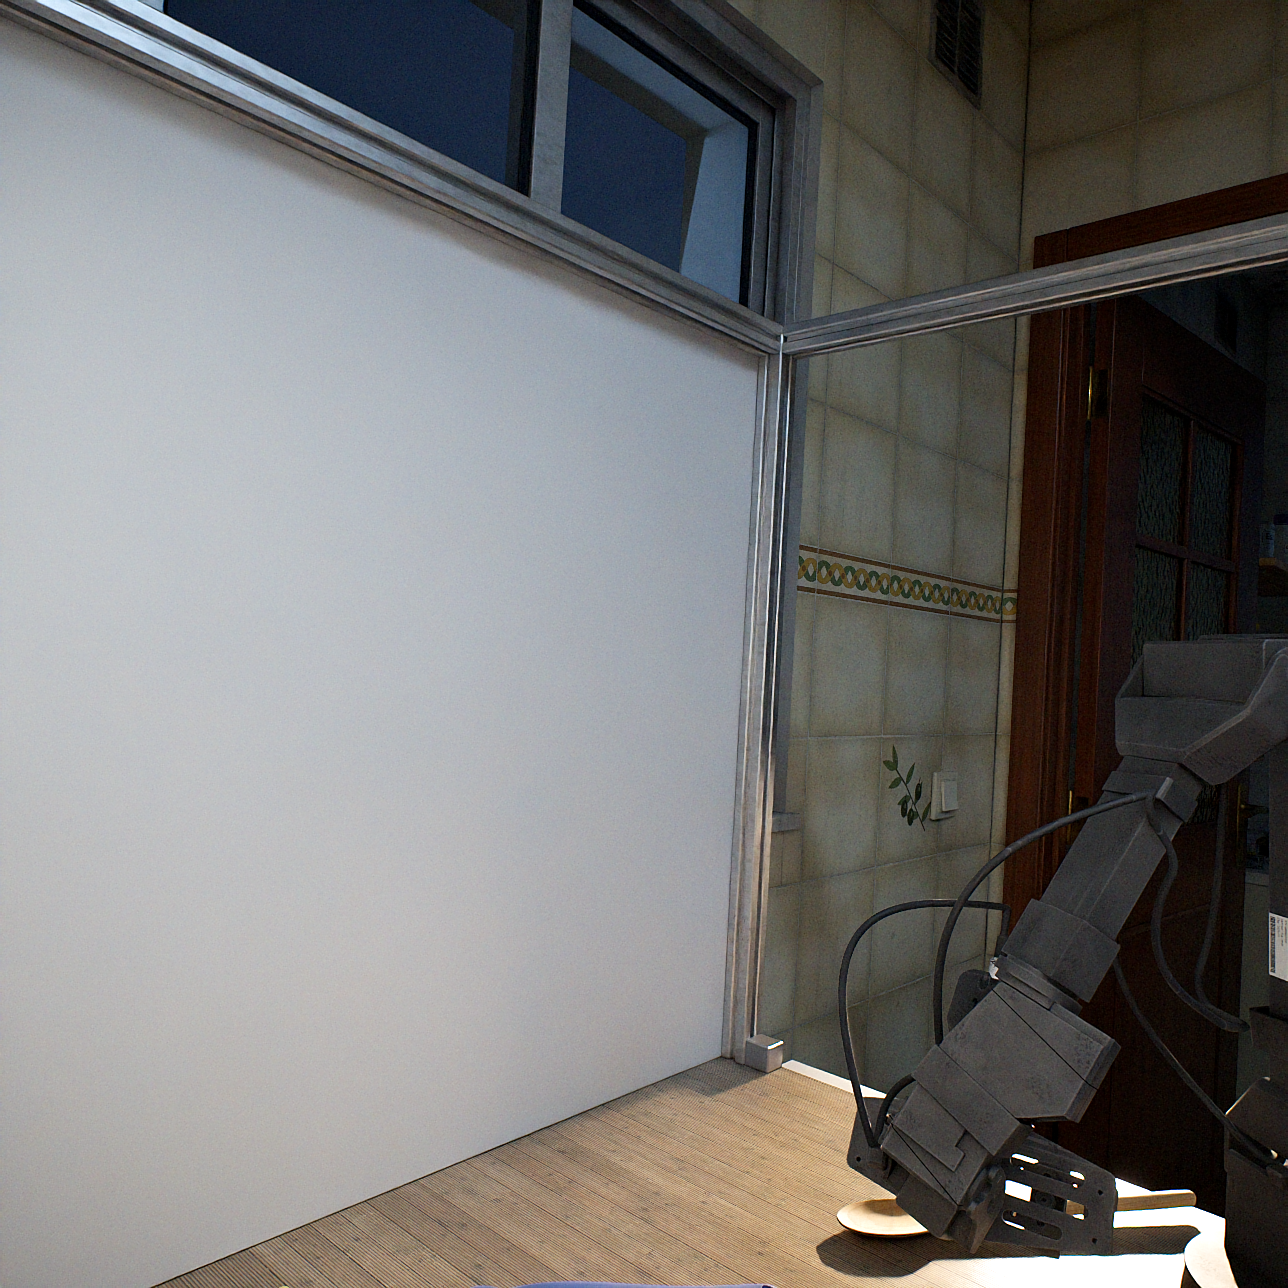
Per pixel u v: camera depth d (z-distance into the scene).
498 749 0.826
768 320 1.037
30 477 0.569
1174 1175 2.091
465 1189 0.768
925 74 1.575
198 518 0.639
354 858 0.729
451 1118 0.800
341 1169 0.728
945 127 1.627
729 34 1.254
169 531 0.626
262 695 0.674
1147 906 1.970
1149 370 1.923
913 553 1.587
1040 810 1.753
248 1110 0.675
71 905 0.590
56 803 0.583
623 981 0.945
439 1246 0.692
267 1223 0.687
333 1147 0.723
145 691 0.618
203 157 0.635
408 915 0.765
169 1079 0.635
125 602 0.608
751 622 1.063
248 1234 0.677
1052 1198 0.581
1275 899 0.573
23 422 0.565
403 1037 0.765
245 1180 0.674
